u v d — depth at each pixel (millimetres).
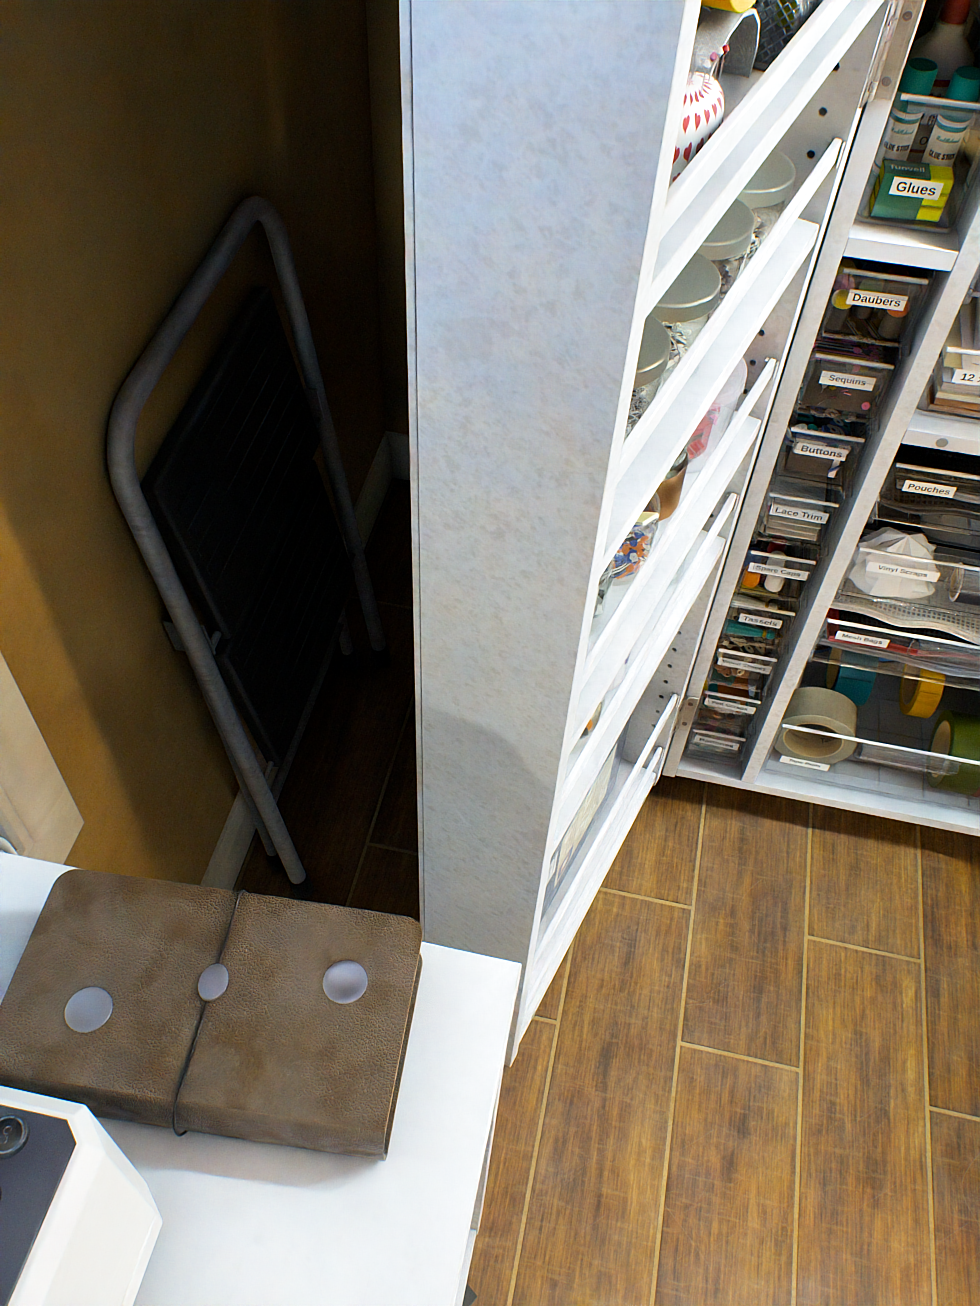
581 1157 1336
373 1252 594
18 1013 620
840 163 860
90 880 671
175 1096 596
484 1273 1259
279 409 1252
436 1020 669
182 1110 595
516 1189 1312
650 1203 1310
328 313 1503
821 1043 1431
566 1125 1358
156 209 964
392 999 633
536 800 859
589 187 476
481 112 476
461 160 497
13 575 847
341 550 1496
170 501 1045
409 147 505
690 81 553
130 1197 525
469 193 506
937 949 1516
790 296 954
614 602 910
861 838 1614
